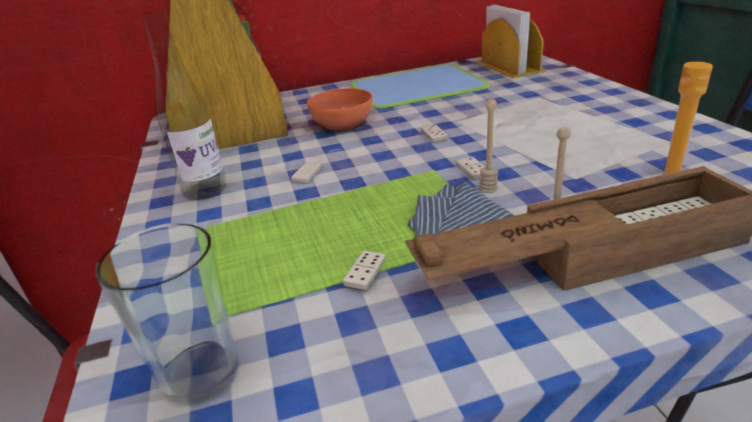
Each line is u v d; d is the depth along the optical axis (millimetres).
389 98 894
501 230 433
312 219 562
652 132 678
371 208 570
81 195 1015
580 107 780
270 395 361
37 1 842
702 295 406
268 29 960
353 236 524
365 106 764
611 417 374
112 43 901
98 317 454
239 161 726
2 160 944
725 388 1155
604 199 468
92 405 368
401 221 540
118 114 961
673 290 414
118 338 428
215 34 695
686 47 1146
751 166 575
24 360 970
